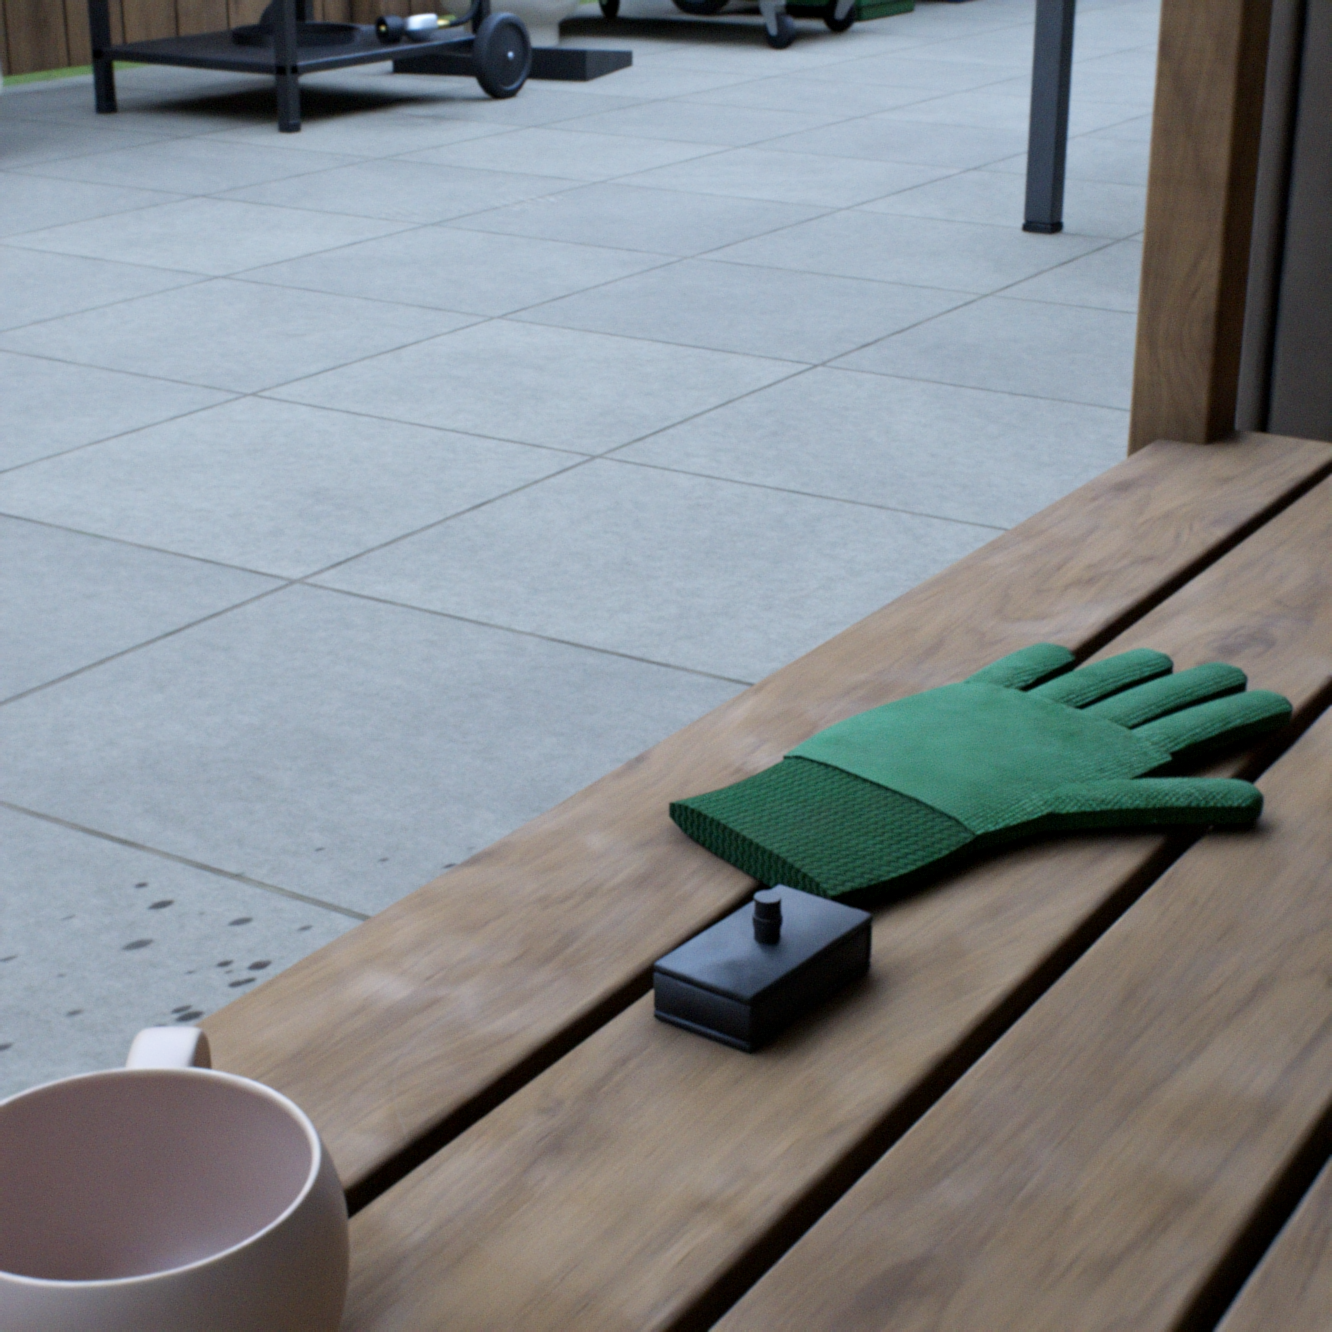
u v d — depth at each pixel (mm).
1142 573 1024
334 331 2523
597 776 1419
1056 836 773
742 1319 533
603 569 1782
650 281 2768
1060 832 776
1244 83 1158
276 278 2780
